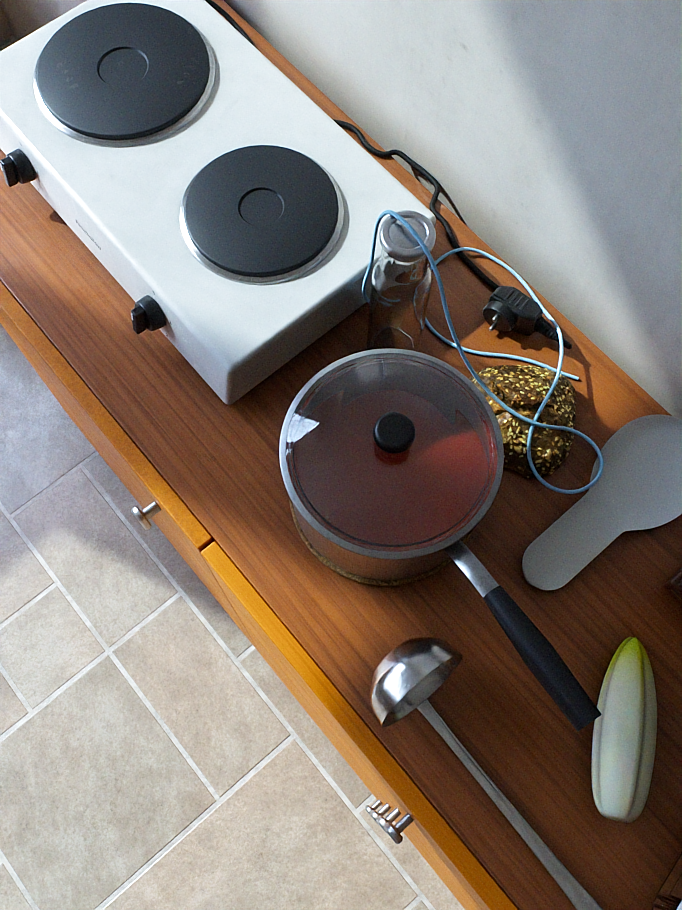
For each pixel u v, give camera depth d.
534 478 0.809
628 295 0.792
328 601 0.768
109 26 0.901
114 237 0.819
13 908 1.392
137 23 0.903
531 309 0.835
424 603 0.767
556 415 0.795
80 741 1.484
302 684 0.827
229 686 1.517
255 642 1.232
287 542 0.787
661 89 0.614
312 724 1.494
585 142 0.710
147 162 0.850
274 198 0.824
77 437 1.689
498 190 0.851
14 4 1.827
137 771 1.466
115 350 0.859
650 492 0.800
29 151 0.862
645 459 0.807
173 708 1.503
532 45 0.688
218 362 0.775
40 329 0.870
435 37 0.779
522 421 0.790
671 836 0.698
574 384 0.844
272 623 0.762
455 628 0.759
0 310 0.945
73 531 1.620
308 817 1.440
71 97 0.867
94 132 0.851
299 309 0.790
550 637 0.756
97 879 1.407
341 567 0.758
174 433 0.826
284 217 0.814
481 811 0.705
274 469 0.813
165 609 1.566
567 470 0.812
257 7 1.004
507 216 0.867
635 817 0.668
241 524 0.794
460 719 0.731
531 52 0.694
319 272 0.804
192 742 1.483
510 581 0.774
